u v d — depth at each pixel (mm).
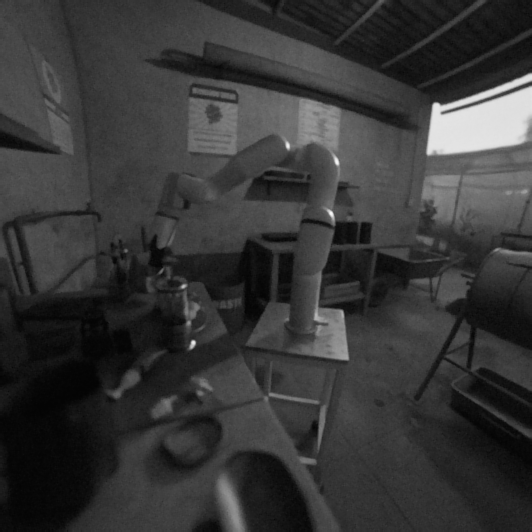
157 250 802
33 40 1083
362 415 1295
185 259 2208
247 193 2281
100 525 244
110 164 1760
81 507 249
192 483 281
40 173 1010
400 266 2646
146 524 244
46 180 1059
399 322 2422
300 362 726
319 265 706
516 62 2203
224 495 251
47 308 674
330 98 2204
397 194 3072
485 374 1475
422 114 2918
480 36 2032
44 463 220
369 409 1337
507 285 1042
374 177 2842
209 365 521
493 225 4552
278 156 697
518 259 1073
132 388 429
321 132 2412
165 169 1941
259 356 749
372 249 2388
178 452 319
